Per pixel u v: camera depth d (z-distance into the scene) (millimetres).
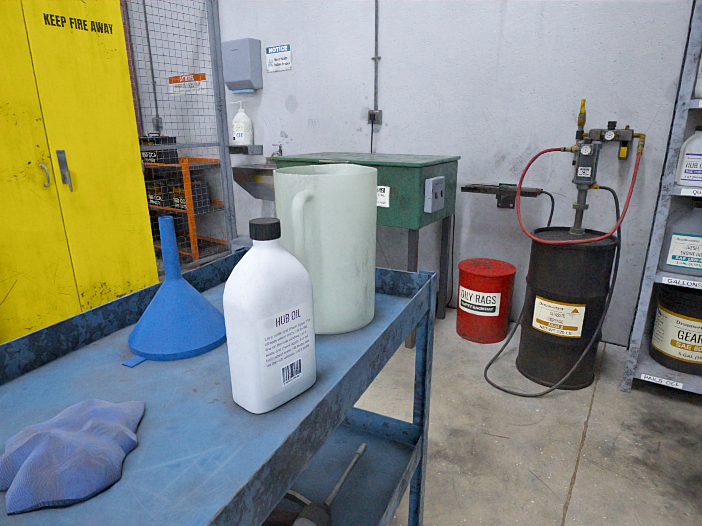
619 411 1823
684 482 1450
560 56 2174
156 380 599
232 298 495
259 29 3169
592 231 2029
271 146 3388
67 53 2021
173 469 442
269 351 509
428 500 1404
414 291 861
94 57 2122
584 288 1834
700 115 1928
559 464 1544
